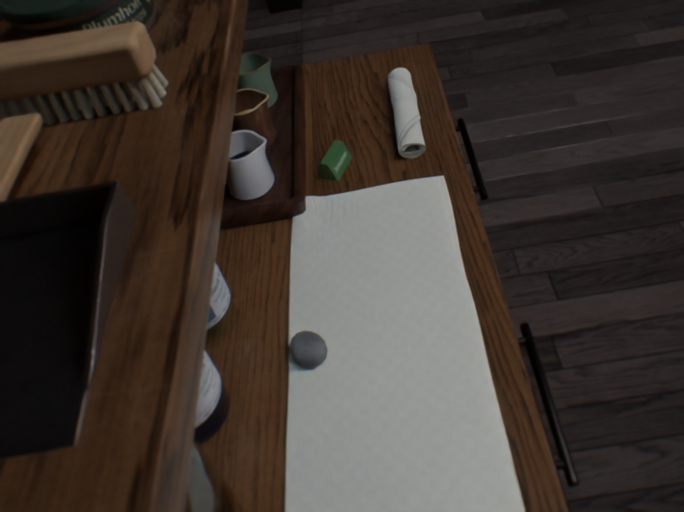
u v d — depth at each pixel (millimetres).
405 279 743
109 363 264
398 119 918
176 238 312
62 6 421
